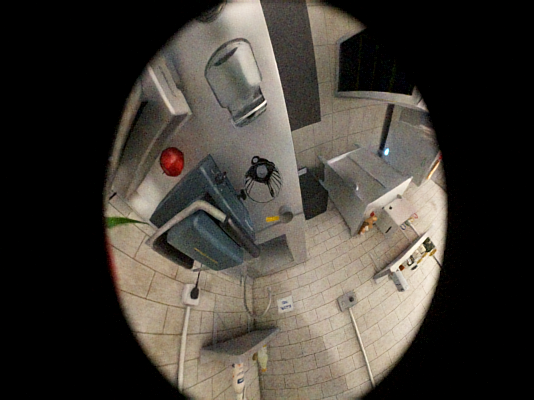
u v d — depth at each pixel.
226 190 0.271
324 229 1.100
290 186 0.386
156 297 0.221
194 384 0.177
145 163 0.143
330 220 1.131
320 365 0.449
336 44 0.486
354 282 0.694
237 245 0.293
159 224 0.239
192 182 0.195
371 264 0.698
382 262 0.654
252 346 0.354
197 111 0.180
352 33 0.319
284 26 0.412
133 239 0.198
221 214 0.163
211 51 0.114
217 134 0.229
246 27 0.101
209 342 0.346
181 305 0.307
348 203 0.885
